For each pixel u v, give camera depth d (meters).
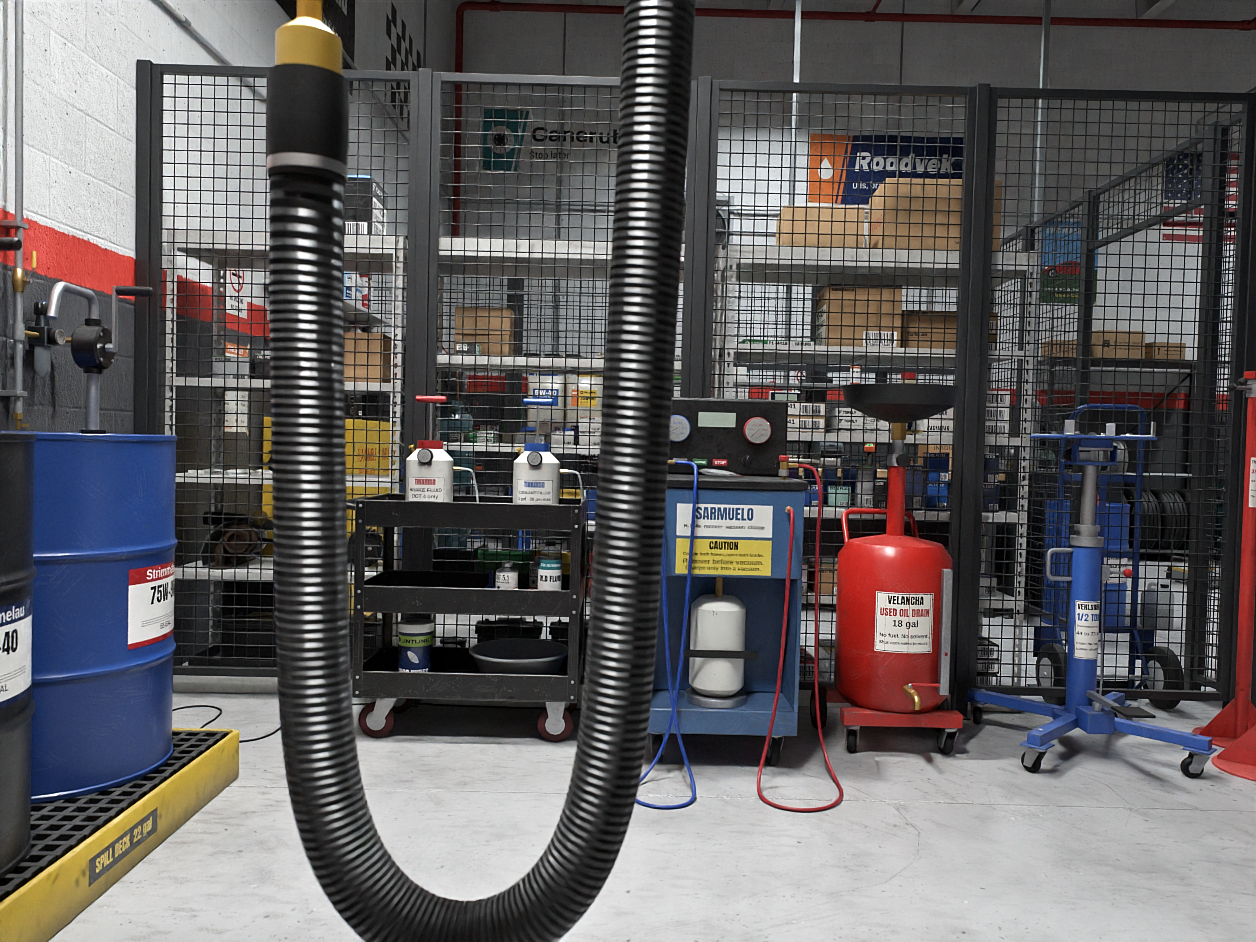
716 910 2.131
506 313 3.963
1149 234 9.840
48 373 3.131
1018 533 3.721
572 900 1.204
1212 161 4.008
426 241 3.653
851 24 9.764
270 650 3.936
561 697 3.230
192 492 4.187
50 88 3.109
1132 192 9.827
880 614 3.196
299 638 1.191
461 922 1.219
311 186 1.179
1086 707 3.276
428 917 1.218
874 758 3.200
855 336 3.853
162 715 2.543
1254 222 3.666
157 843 2.381
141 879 2.213
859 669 3.243
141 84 3.631
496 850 2.411
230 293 4.528
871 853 2.451
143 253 3.649
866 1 9.758
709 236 3.666
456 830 2.527
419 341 3.664
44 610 2.270
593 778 1.202
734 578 3.224
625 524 1.189
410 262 3.664
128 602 2.405
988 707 3.808
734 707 3.047
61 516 2.281
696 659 3.072
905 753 3.262
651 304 1.182
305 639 1.191
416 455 3.423
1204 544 4.019
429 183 3.648
